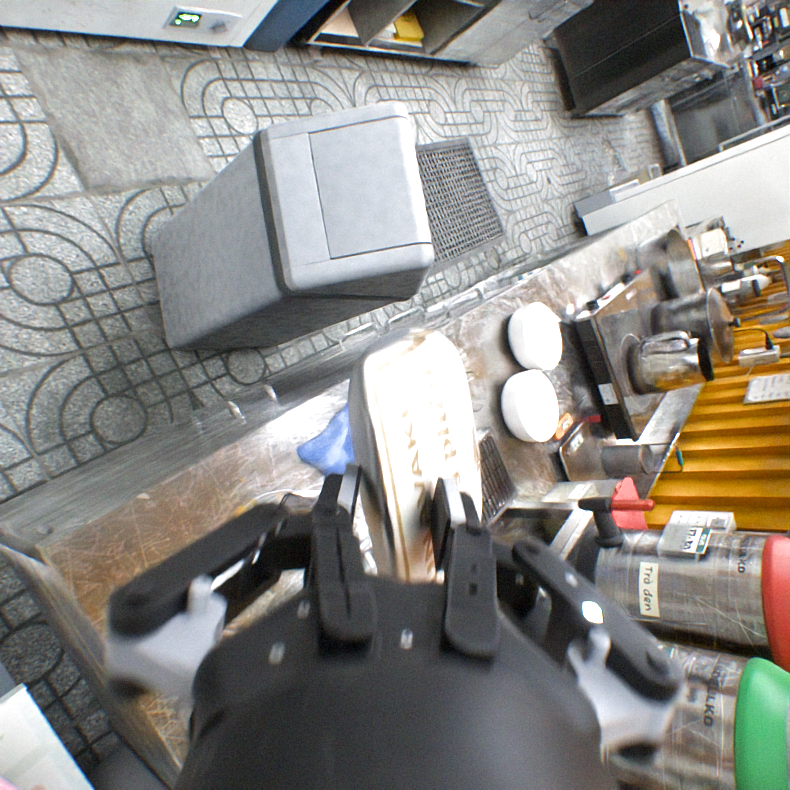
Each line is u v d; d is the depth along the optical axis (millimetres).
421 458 205
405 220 970
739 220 2937
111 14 1326
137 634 109
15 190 1238
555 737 71
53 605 847
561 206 3432
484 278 2630
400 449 188
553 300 1298
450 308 1378
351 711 68
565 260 1386
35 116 1295
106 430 1294
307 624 114
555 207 3364
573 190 3617
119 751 1185
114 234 1384
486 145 2862
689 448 1493
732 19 3688
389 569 183
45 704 1123
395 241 970
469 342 1016
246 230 1078
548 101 3561
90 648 775
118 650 110
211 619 119
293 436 696
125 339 1361
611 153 4305
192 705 106
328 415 743
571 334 1339
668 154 5606
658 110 5610
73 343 1273
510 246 2869
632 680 119
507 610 161
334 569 126
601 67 3457
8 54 1274
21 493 1153
